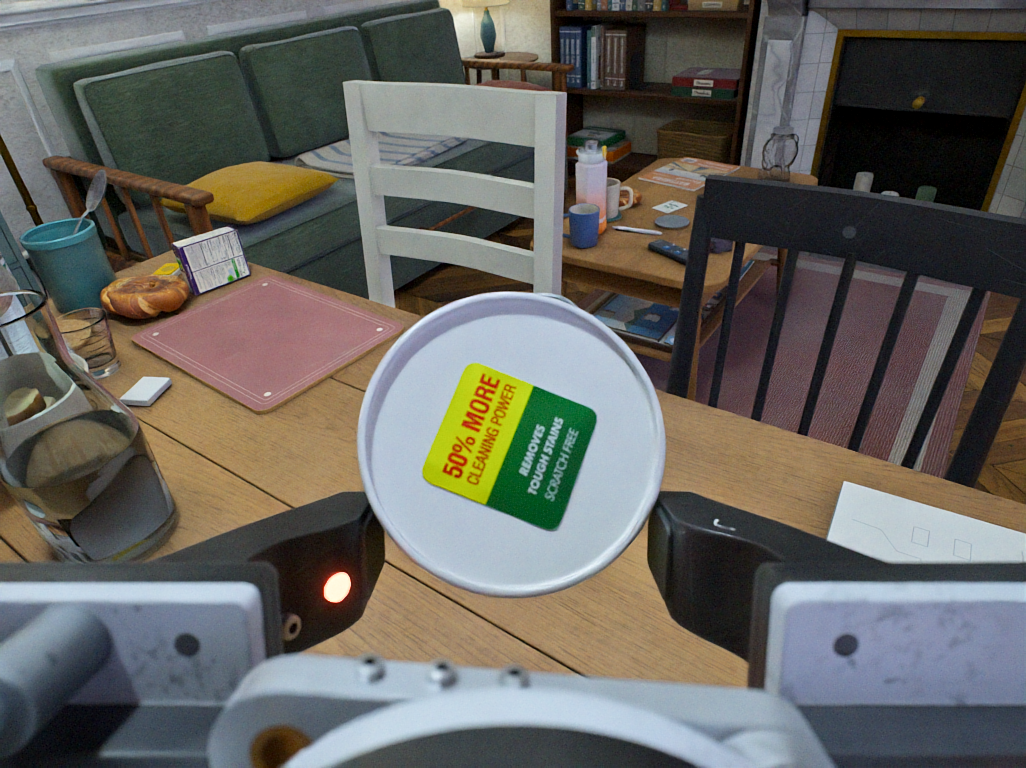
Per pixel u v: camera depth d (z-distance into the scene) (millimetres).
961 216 701
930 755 69
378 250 1260
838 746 70
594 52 3252
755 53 2785
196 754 69
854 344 2098
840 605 75
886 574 81
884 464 582
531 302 152
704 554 125
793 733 57
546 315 153
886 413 1810
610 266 1683
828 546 115
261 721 58
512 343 150
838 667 76
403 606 491
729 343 2148
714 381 954
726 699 61
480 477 142
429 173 1140
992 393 741
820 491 560
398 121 1126
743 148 3005
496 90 1006
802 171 2861
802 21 2505
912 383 1914
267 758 59
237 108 2379
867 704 77
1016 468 1617
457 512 140
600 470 145
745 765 52
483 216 2801
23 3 2073
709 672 434
